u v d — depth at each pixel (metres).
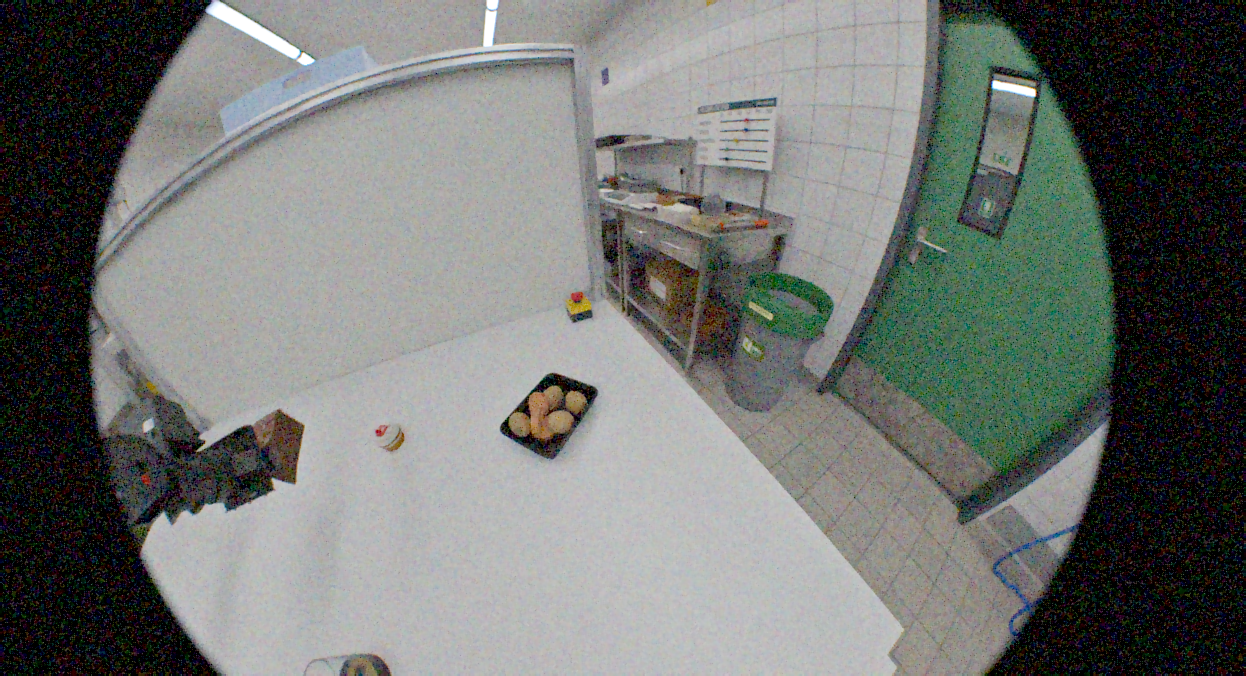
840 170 0.881
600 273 0.863
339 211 0.464
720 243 1.157
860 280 0.983
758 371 1.177
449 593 0.260
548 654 0.205
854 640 0.144
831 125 0.813
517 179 0.635
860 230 0.906
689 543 0.321
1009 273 0.366
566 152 0.643
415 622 0.214
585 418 0.532
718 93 1.285
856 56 0.531
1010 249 0.342
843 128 0.770
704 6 0.965
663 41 1.405
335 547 0.275
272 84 0.243
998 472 0.407
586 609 0.256
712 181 1.684
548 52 0.443
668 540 0.329
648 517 0.362
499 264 0.745
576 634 0.228
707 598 0.252
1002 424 0.423
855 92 0.632
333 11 0.602
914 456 0.856
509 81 0.480
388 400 0.585
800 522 0.310
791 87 0.880
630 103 2.127
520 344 0.752
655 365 0.645
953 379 0.660
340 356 0.643
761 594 0.240
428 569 0.284
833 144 0.852
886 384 1.012
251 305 0.420
